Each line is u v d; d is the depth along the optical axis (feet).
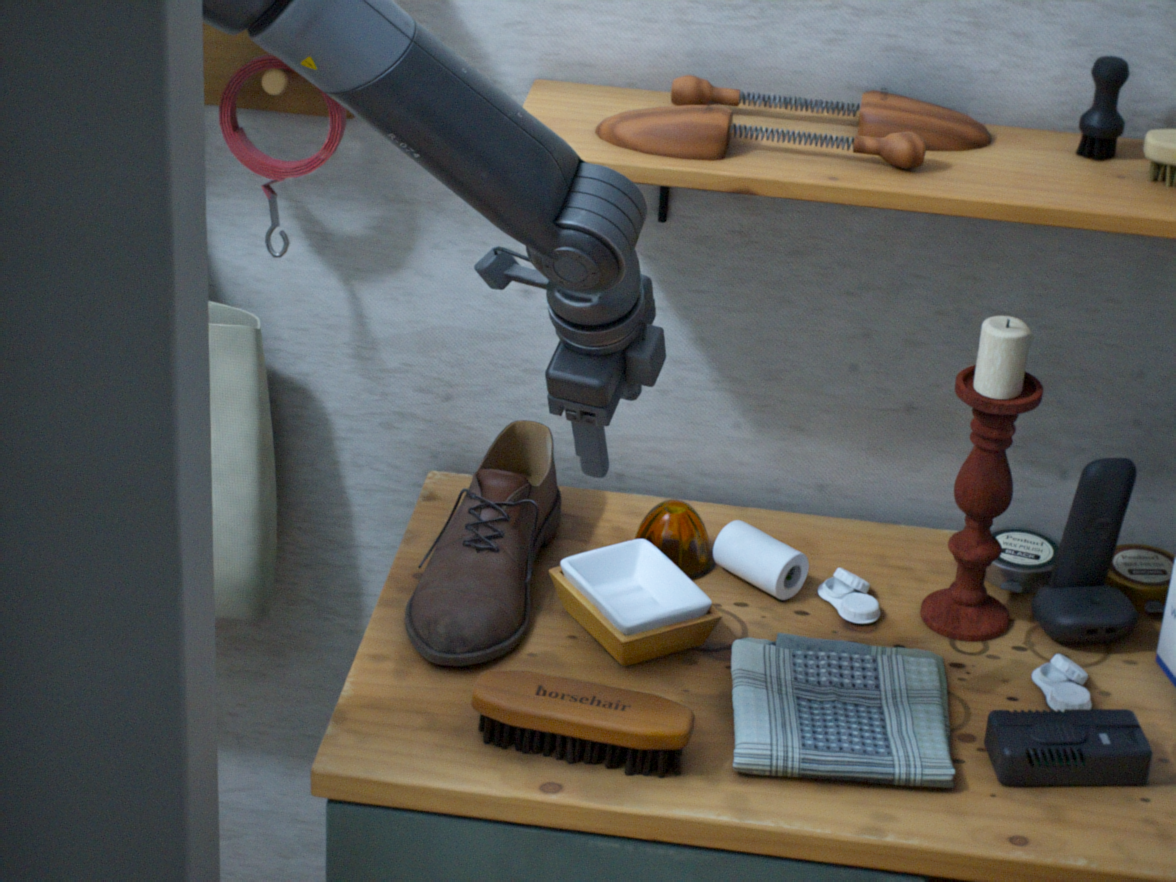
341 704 6.571
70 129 1.114
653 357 5.944
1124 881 6.142
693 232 7.266
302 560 7.990
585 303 5.732
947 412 7.430
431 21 7.067
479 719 6.490
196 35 1.134
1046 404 7.374
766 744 6.377
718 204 7.213
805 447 7.551
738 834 6.233
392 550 7.926
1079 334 7.253
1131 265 7.130
